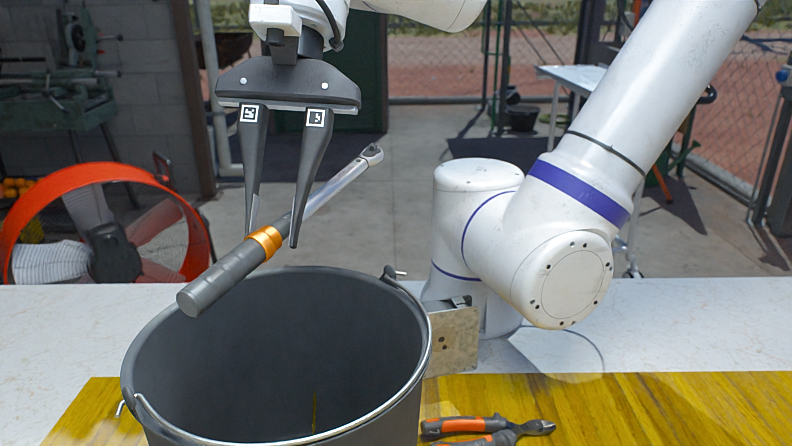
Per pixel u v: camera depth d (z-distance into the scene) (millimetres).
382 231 3189
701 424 794
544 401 841
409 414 510
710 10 734
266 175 4116
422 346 537
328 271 675
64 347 982
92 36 3095
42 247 1889
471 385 876
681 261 2812
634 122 756
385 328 656
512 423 785
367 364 697
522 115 5047
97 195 1807
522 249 766
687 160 4142
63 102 2860
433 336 864
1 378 907
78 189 1873
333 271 674
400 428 498
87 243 1935
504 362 928
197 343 638
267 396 727
